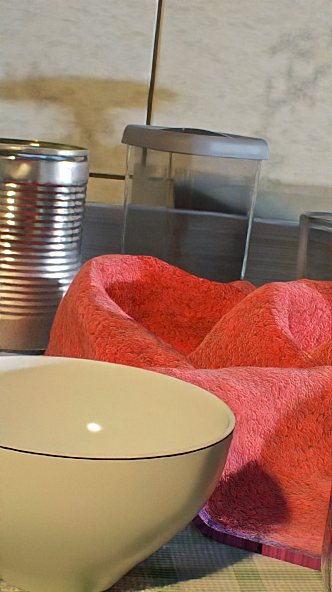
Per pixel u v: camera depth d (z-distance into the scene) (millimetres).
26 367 391
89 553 316
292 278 826
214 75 814
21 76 803
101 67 806
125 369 393
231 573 371
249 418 437
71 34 800
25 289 628
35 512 305
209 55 811
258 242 819
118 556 322
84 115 811
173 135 656
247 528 399
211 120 819
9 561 326
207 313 565
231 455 423
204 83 814
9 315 629
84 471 300
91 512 305
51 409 394
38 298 631
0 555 325
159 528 320
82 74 806
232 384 441
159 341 506
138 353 496
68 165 626
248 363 535
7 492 304
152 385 389
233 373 450
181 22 805
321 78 820
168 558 378
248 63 814
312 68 818
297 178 832
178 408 382
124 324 509
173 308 568
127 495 306
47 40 800
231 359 543
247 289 575
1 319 629
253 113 821
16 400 390
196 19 805
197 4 804
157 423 387
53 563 320
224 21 807
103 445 391
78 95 809
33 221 622
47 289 634
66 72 805
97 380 395
